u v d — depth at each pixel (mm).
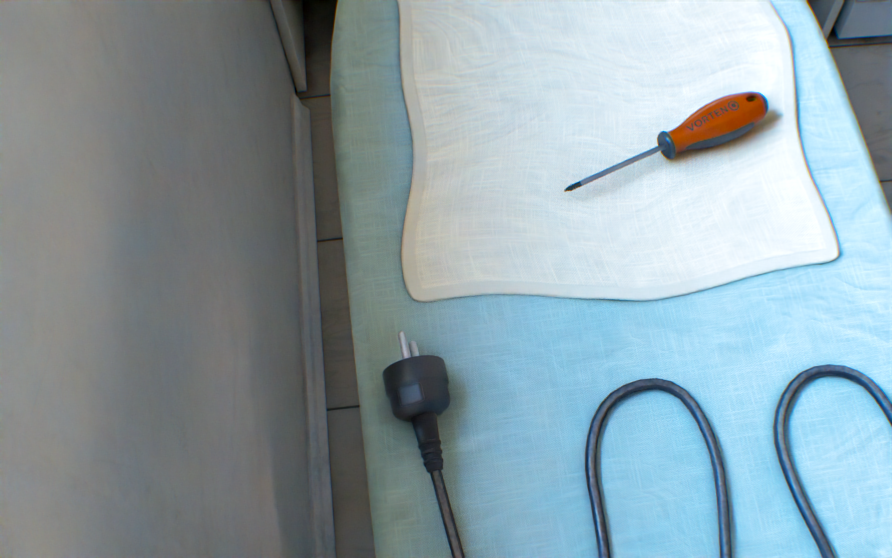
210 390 870
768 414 528
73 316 561
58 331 536
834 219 574
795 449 520
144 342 693
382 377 540
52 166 550
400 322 553
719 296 556
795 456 519
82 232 590
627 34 628
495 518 509
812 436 523
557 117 603
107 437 596
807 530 503
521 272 562
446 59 622
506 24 631
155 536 666
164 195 786
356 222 578
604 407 525
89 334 585
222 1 1108
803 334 546
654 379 531
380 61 623
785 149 591
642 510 509
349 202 585
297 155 1578
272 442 1135
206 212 929
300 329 1454
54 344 529
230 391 949
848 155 591
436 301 557
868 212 575
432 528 508
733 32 627
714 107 574
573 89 610
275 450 1147
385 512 512
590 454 515
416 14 636
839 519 505
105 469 586
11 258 484
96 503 564
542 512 510
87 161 611
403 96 612
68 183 574
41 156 535
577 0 639
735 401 531
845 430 524
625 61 619
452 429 528
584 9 636
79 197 590
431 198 582
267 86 1383
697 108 603
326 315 1522
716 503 510
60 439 522
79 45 613
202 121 950
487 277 561
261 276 1183
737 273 559
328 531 1378
